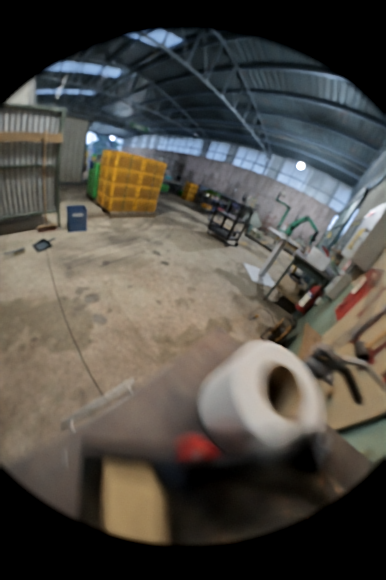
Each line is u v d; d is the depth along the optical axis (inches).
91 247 76.03
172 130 349.38
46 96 149.48
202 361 11.04
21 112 28.06
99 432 5.60
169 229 131.22
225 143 298.29
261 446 2.01
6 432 14.80
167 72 124.13
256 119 172.64
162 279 75.08
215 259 113.04
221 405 6.37
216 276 94.30
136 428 6.42
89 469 2.14
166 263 87.22
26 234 64.94
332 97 66.03
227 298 80.57
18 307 37.20
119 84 168.26
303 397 6.23
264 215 298.86
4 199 47.34
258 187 285.10
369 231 29.90
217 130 262.15
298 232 263.57
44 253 59.94
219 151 315.89
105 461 2.32
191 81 134.86
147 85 164.65
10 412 18.20
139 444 5.81
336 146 125.13
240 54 67.67
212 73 108.48
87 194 147.71
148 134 442.04
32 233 67.50
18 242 58.06
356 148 102.88
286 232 94.44
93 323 45.68
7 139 30.96
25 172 48.20
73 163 154.74
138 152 492.18
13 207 53.48
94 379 33.59
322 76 51.39
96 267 65.84
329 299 51.60
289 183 248.46
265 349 8.14
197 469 1.99
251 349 7.88
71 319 43.40
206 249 122.19
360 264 34.01
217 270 100.74
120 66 105.59
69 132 122.64
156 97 200.33
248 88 111.04
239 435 5.13
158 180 122.75
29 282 45.72
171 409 7.81
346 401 13.75
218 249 131.35
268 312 83.10
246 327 68.13
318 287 63.37
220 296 79.89
